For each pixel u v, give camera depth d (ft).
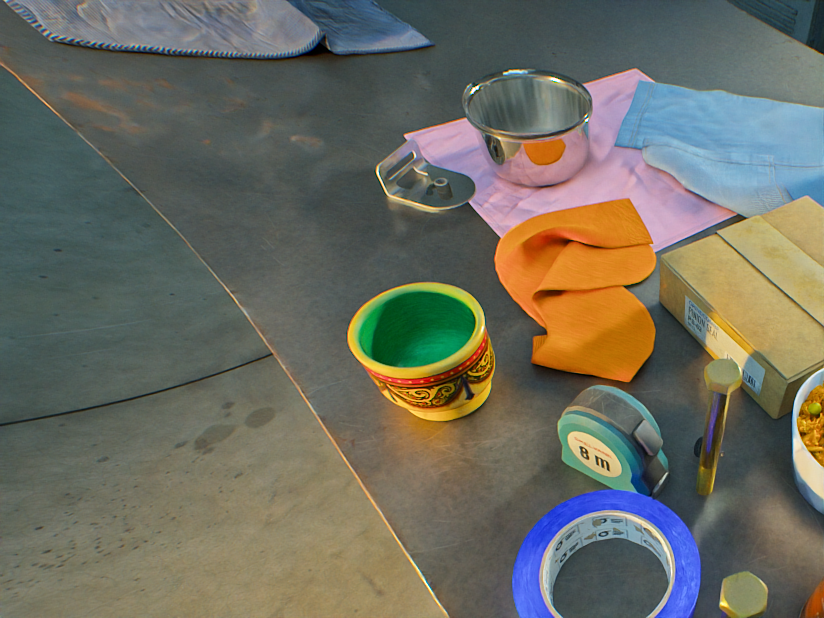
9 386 4.871
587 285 1.694
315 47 2.368
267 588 4.042
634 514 1.170
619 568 1.229
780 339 1.409
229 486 4.469
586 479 1.351
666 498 1.331
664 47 2.626
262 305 1.614
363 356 1.229
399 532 1.255
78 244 5.755
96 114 1.965
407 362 1.443
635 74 2.473
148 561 4.133
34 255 5.622
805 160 2.152
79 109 1.963
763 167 2.095
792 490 1.360
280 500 4.420
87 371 4.995
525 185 1.994
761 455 1.413
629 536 1.254
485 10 2.690
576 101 2.033
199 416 4.813
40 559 4.144
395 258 1.754
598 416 1.161
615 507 1.179
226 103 2.104
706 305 1.483
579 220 1.886
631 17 2.765
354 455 1.359
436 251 1.782
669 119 2.237
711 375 0.986
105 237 5.844
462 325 1.445
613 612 1.175
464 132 2.156
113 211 6.044
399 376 1.221
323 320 1.596
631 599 1.192
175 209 1.794
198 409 4.850
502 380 1.509
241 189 1.879
